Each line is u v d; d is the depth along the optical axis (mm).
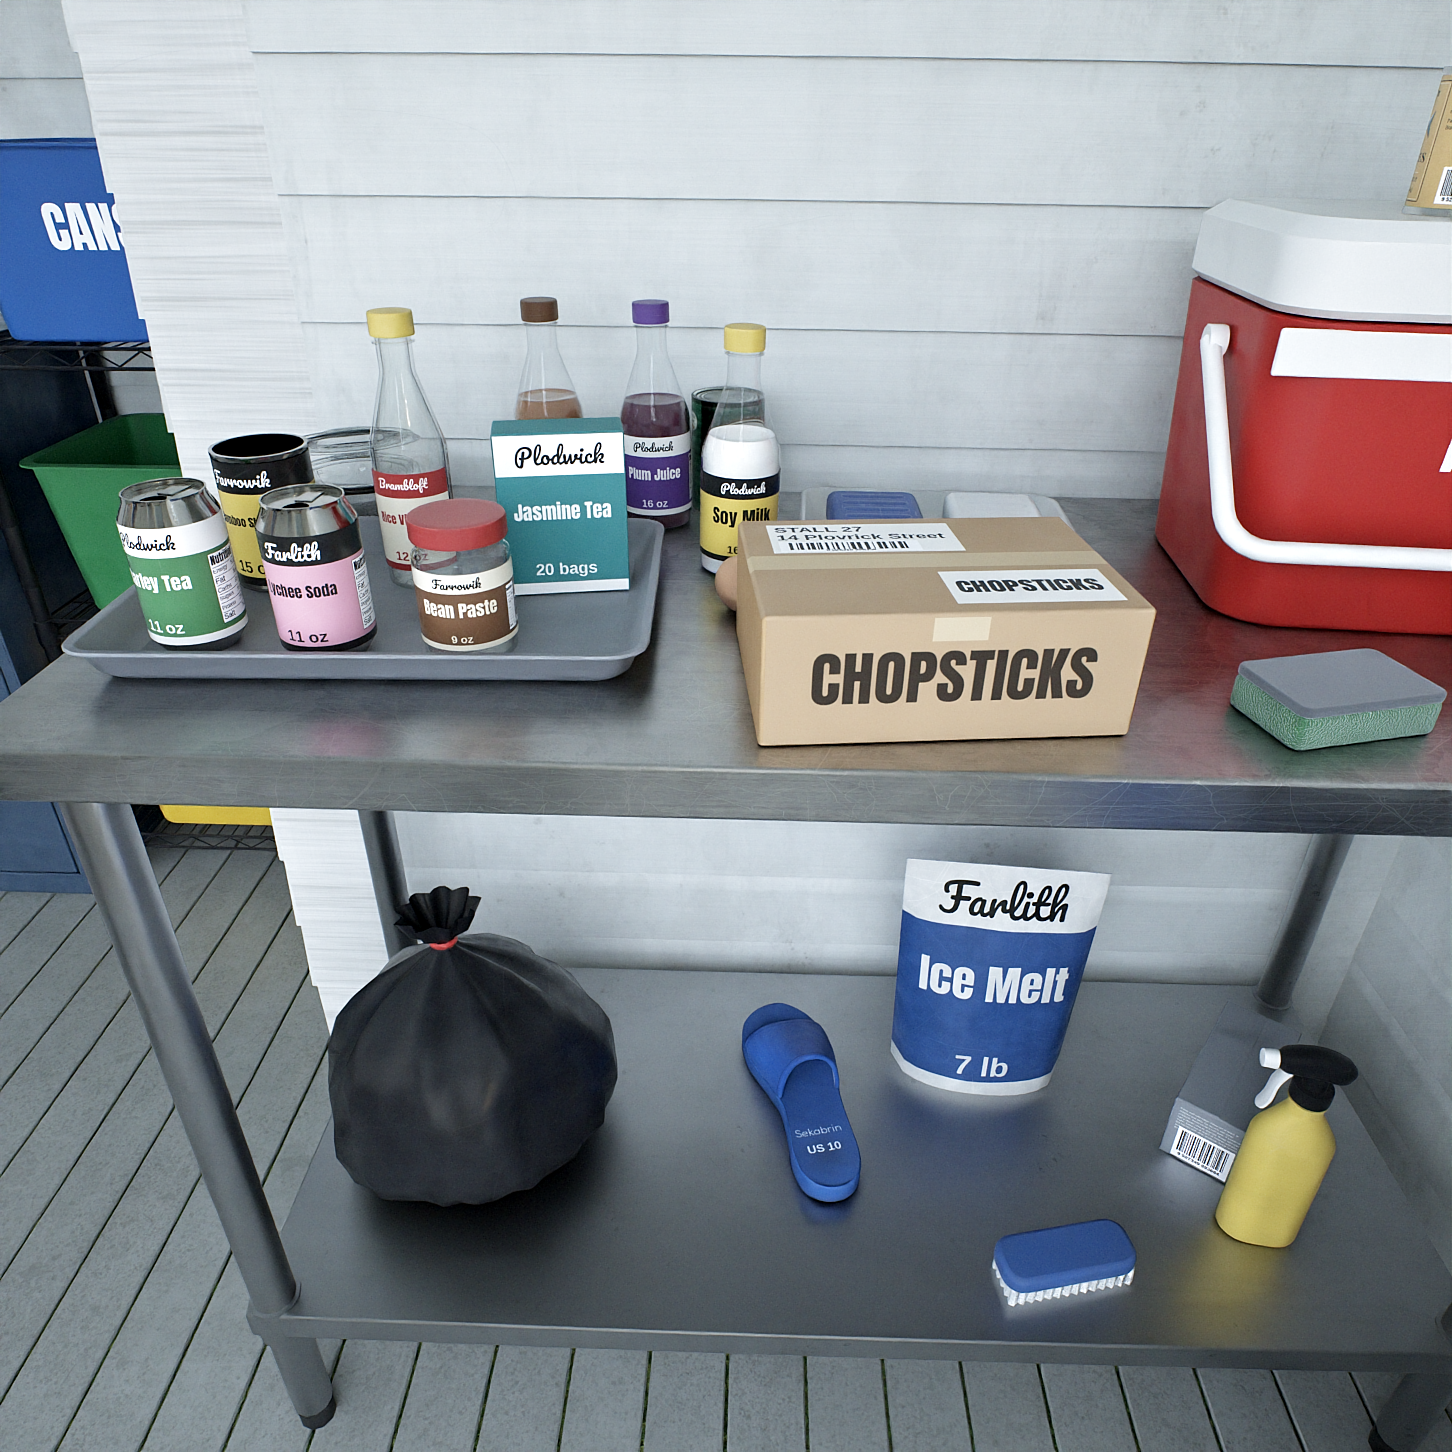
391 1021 1046
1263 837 1338
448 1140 1002
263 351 1068
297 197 993
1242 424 770
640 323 913
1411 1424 1054
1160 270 1002
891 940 1439
